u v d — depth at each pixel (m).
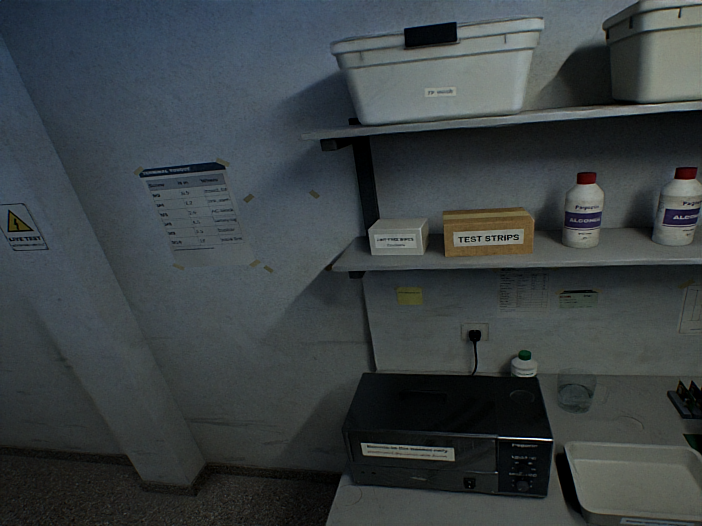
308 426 1.903
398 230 1.094
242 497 2.033
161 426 1.865
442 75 0.835
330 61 1.149
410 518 0.983
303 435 1.940
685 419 1.194
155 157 1.373
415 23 1.073
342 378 1.723
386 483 1.054
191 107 1.273
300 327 1.626
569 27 1.024
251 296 1.590
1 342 1.965
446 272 1.325
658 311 1.275
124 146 1.371
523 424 0.944
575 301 1.302
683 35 0.739
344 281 1.492
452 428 0.948
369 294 1.411
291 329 1.638
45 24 1.219
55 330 1.646
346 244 1.419
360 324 1.573
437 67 0.827
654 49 0.758
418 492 1.049
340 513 1.012
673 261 0.945
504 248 1.054
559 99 1.105
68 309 1.577
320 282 1.510
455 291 1.354
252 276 1.545
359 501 1.039
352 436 0.986
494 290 1.329
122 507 2.035
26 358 1.993
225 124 1.282
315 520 1.882
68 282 1.509
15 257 1.491
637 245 1.042
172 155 1.360
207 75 1.219
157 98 1.275
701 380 1.343
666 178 1.158
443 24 0.771
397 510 1.006
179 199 1.434
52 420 2.214
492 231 1.035
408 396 1.067
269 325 1.646
